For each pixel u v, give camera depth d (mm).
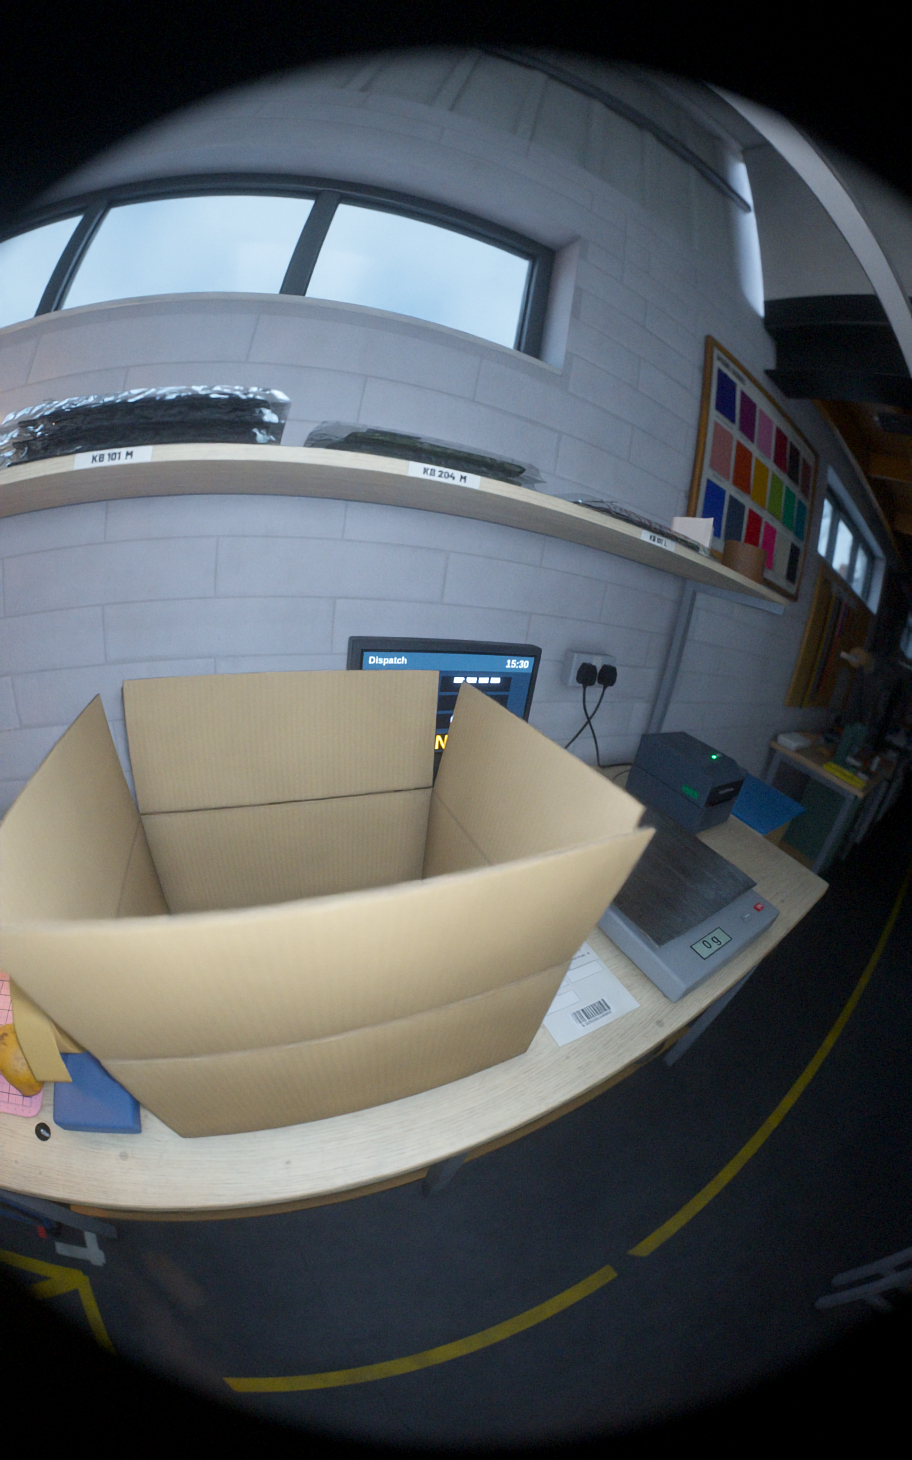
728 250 677
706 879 712
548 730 1156
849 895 2178
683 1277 452
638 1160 866
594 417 811
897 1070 920
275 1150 282
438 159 311
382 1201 715
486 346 640
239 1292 334
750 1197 655
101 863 301
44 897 190
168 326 369
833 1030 1232
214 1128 265
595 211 488
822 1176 628
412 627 861
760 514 1199
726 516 1122
